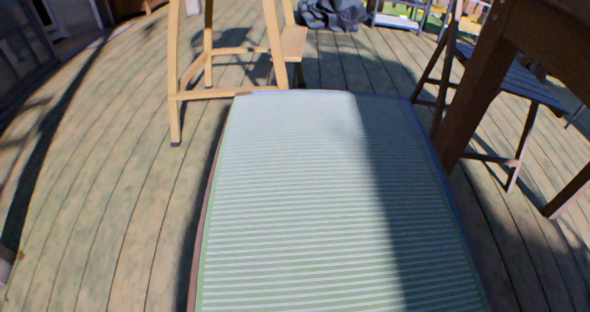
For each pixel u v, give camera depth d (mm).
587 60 209
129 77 1241
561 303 796
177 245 716
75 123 960
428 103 1163
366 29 2031
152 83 1203
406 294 260
